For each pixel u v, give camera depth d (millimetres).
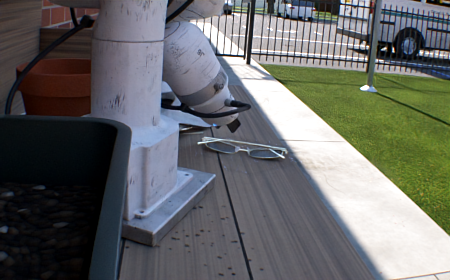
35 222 299
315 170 2725
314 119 3941
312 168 2755
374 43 5475
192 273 383
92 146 376
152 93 468
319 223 493
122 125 367
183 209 479
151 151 436
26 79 536
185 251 418
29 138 365
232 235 456
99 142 375
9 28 892
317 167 2778
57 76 529
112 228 205
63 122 368
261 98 4607
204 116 584
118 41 440
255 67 6669
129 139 334
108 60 442
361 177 2656
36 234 284
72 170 377
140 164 435
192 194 506
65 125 369
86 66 666
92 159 378
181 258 405
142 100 460
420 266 1688
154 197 457
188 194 505
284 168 656
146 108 466
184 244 430
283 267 403
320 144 3245
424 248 1834
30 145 366
